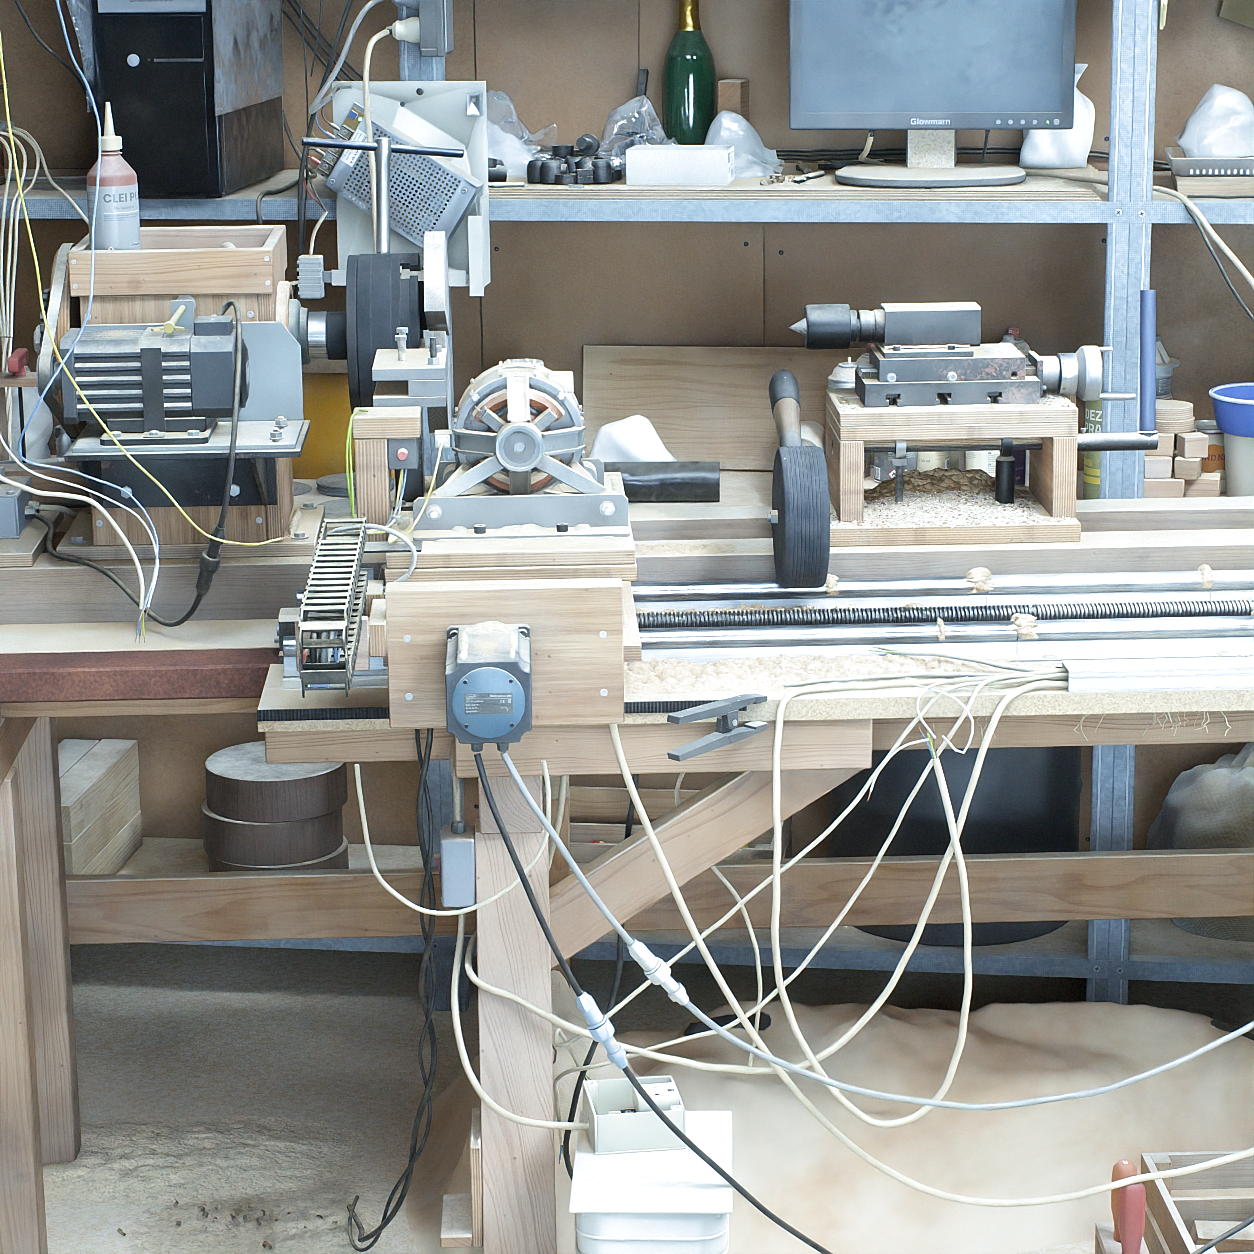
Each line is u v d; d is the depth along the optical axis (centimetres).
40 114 484.5
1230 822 453.3
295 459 475.9
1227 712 348.4
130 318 369.4
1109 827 445.7
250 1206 399.1
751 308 476.6
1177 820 460.7
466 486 340.1
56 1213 399.4
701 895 411.7
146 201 442.3
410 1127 424.9
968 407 380.1
